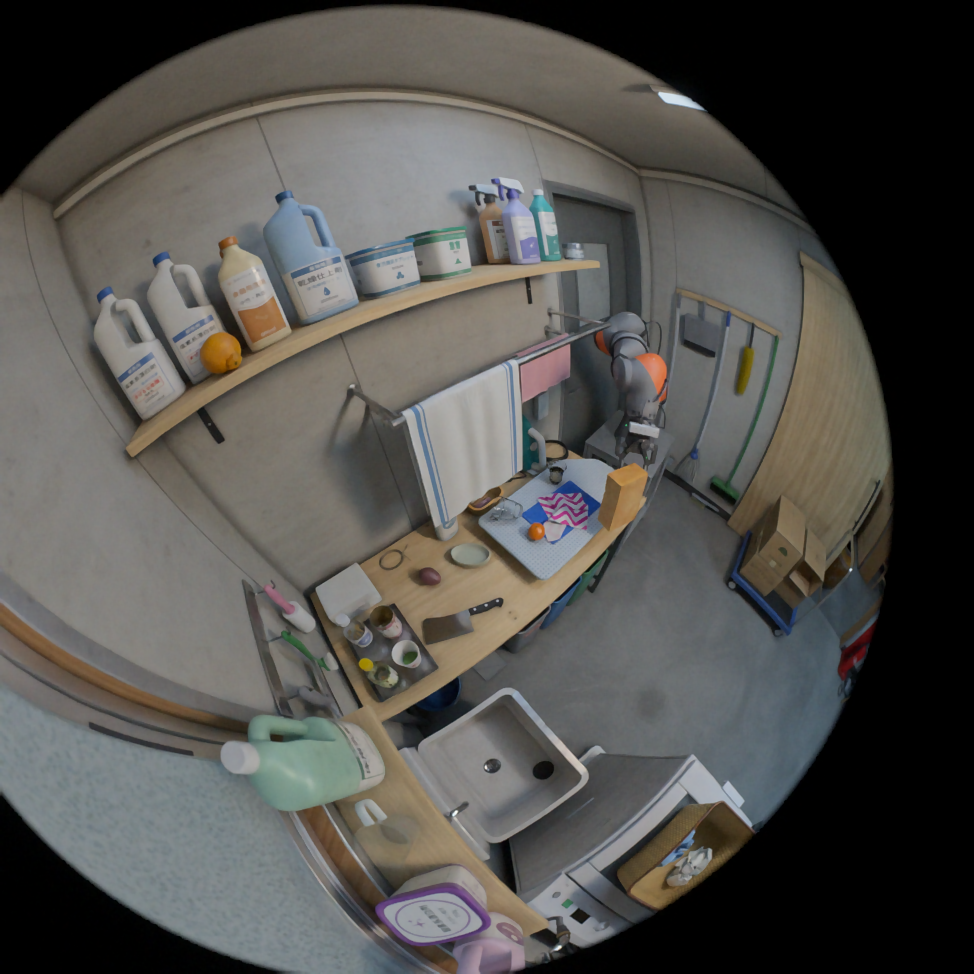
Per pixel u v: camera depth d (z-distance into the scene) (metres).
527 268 0.542
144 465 0.451
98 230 0.233
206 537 0.588
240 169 0.323
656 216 0.782
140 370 0.378
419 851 0.225
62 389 0.242
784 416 0.682
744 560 1.040
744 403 0.980
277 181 0.383
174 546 0.436
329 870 0.179
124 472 0.372
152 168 0.206
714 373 1.113
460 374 0.923
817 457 0.479
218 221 0.388
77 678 0.139
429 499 0.759
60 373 0.239
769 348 0.621
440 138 0.419
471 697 1.371
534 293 0.869
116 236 0.273
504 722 1.002
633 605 1.400
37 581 0.130
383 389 0.828
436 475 0.725
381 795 0.312
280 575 0.978
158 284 0.329
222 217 0.386
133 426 0.457
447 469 0.722
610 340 0.809
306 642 0.794
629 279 1.155
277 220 0.355
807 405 0.471
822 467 0.446
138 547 0.331
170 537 0.438
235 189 0.354
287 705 0.445
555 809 0.612
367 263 0.475
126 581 0.271
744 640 0.857
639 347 0.694
